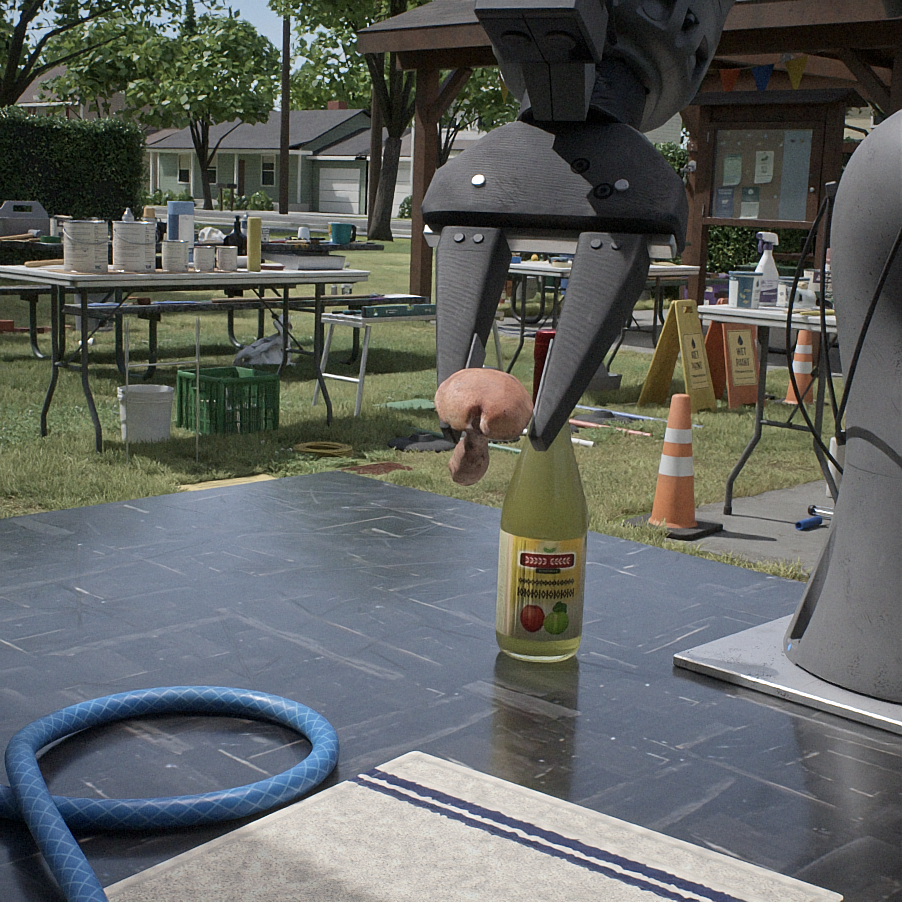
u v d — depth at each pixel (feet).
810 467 20.023
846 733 3.265
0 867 2.477
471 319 1.879
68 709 3.058
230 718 3.214
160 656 3.618
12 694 3.312
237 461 18.434
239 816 2.687
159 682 3.429
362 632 3.879
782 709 3.406
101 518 5.082
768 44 31.037
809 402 26.035
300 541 4.858
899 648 3.388
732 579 4.577
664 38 1.978
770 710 3.396
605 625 4.027
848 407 3.609
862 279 3.494
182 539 4.824
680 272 26.548
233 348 31.421
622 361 31.333
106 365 27.825
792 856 2.635
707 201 32.348
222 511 5.264
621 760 3.057
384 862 2.521
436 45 36.408
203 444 19.402
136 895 2.370
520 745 3.120
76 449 18.480
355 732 3.159
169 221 20.352
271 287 29.945
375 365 28.916
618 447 20.519
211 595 4.176
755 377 25.283
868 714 3.313
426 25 36.595
